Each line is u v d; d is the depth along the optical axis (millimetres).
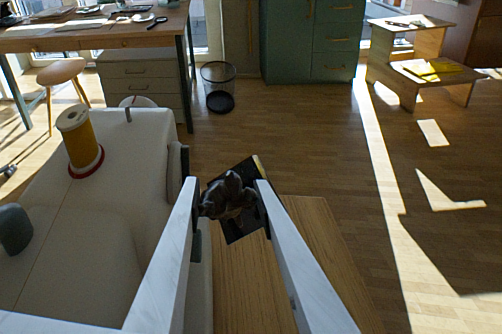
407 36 1767
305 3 1445
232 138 1295
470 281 700
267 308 273
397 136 1186
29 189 174
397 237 816
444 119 1248
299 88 1628
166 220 188
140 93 1348
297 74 1610
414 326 636
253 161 172
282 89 1639
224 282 297
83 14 1620
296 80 1661
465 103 1296
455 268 729
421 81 1229
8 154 1378
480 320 633
